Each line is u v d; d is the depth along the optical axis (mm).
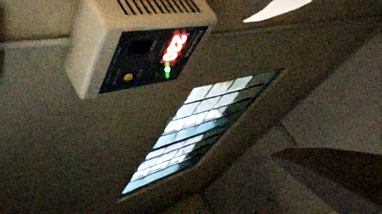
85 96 659
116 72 647
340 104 1961
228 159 2559
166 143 1576
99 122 1006
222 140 1984
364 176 99
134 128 1175
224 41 1008
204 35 708
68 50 657
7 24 566
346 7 1303
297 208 2323
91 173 1304
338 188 95
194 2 681
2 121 765
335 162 111
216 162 2412
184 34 663
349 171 103
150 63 684
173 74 774
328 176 101
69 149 1045
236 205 2779
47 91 760
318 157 116
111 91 692
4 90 688
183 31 654
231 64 1170
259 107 1820
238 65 1209
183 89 1128
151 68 702
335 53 1739
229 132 1928
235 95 1785
